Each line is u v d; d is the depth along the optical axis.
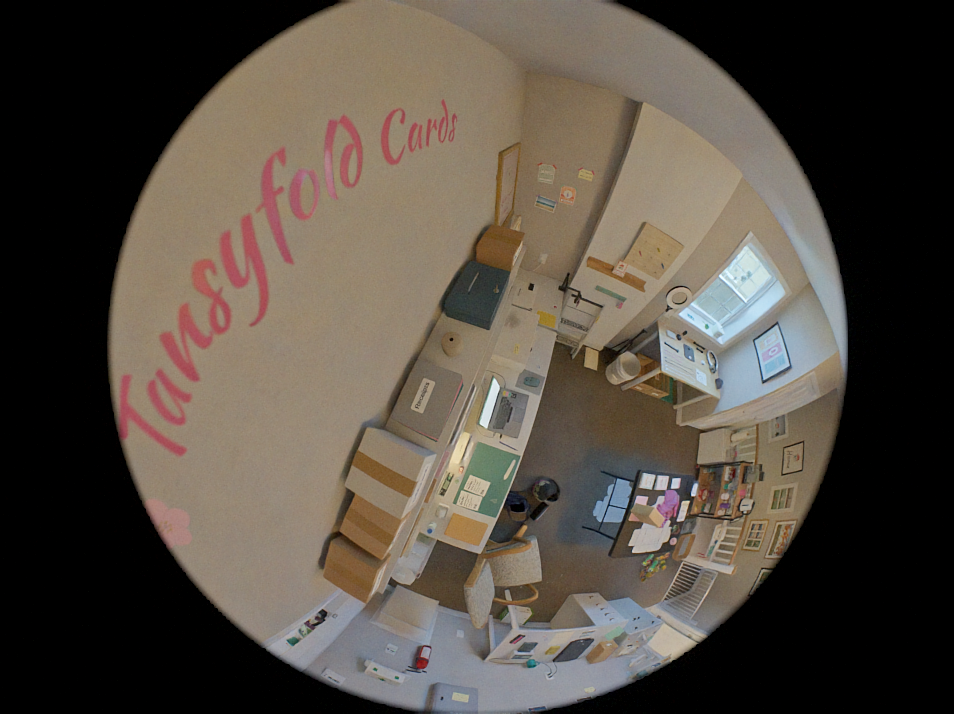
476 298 0.741
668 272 1.113
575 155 0.848
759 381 0.697
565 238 1.449
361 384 0.450
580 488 1.674
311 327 0.267
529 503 1.594
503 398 1.370
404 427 0.621
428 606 0.938
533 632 0.476
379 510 0.425
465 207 0.647
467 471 1.172
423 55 0.111
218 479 0.088
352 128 0.154
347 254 0.289
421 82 0.172
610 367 2.140
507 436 1.274
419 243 0.487
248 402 0.165
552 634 0.432
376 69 0.090
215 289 0.095
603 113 0.515
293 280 0.207
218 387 0.115
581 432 1.944
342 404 0.394
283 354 0.223
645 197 0.791
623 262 1.274
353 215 0.261
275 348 0.206
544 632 0.461
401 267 0.458
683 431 1.812
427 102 0.226
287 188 0.132
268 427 0.203
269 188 0.109
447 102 0.266
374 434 0.471
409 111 0.213
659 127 0.369
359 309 0.372
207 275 0.079
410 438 0.606
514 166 0.957
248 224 0.108
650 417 1.955
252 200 0.097
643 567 1.009
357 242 0.298
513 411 1.333
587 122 0.615
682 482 0.978
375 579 0.295
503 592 1.131
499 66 0.275
